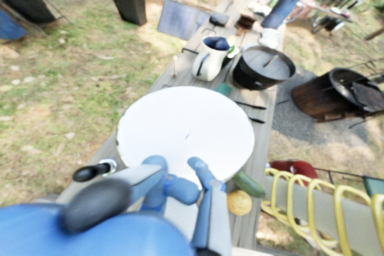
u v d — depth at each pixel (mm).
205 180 93
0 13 997
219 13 653
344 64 2356
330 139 1482
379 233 245
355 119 1733
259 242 913
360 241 281
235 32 668
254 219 313
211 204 68
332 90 1236
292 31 2509
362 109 1109
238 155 196
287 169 976
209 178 97
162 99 212
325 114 1441
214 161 185
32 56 1176
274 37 674
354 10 4099
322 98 1332
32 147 885
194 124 204
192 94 228
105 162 281
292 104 1608
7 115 937
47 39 1290
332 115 1421
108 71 1272
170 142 184
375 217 260
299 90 1577
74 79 1165
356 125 1678
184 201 78
